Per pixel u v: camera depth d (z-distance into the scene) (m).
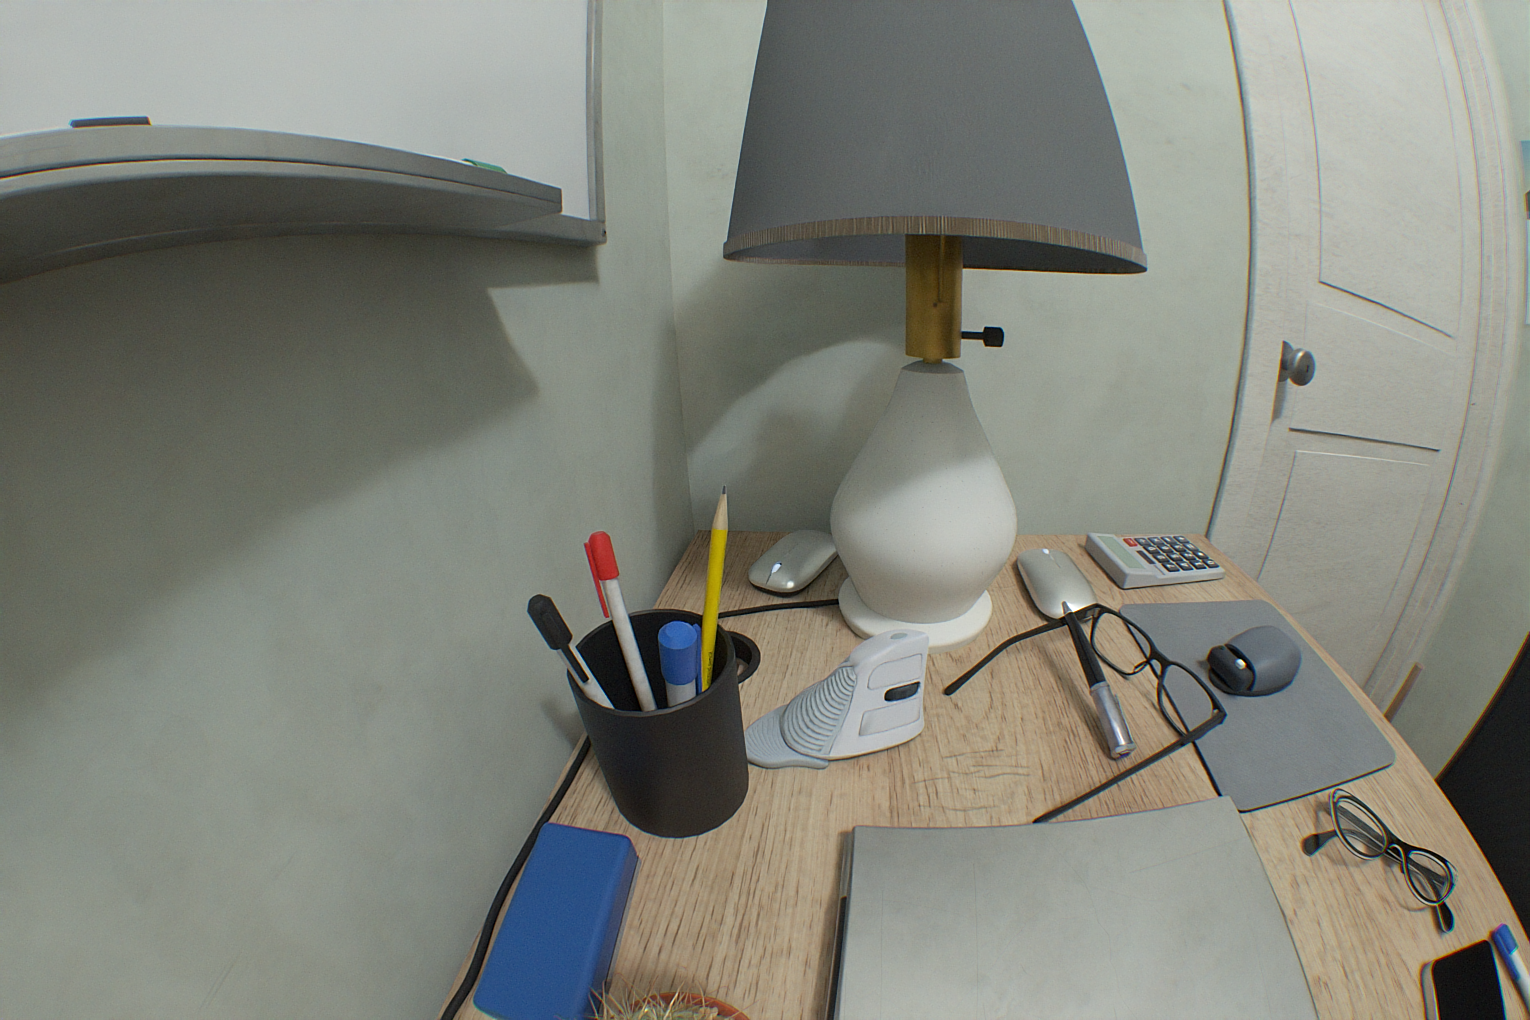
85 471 0.051
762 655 0.377
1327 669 0.255
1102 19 0.334
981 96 0.173
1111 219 0.193
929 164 0.186
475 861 0.202
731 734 0.230
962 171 0.183
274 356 0.116
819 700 0.284
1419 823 0.106
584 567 0.358
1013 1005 0.122
